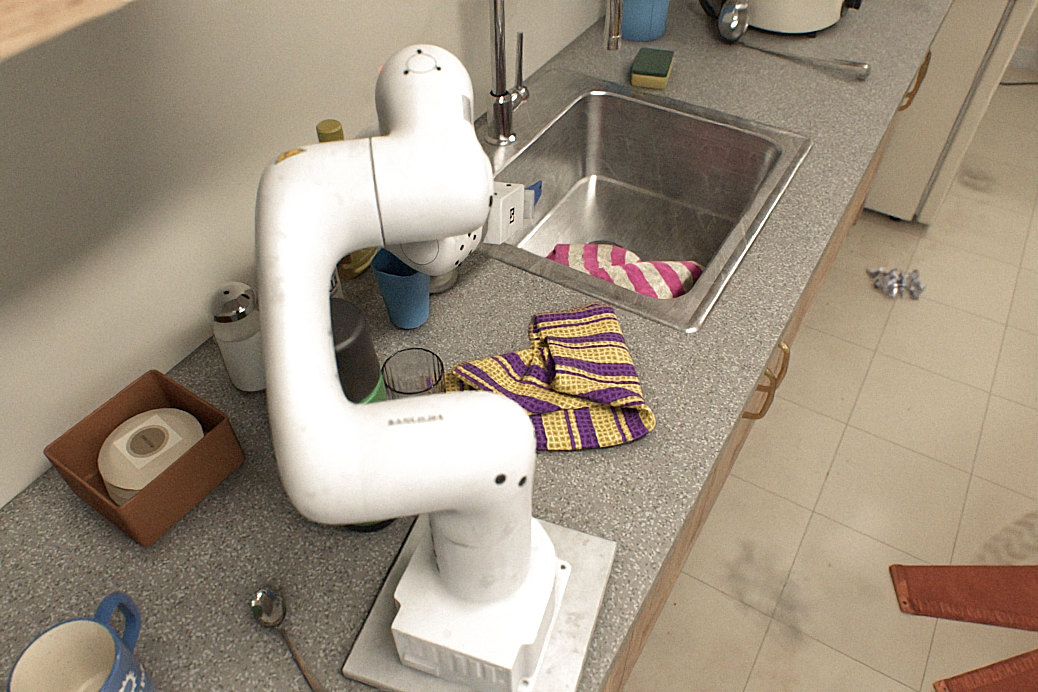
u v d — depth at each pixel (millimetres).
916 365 2162
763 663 1592
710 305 1009
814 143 1282
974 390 2097
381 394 673
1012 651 1606
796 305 1033
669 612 1668
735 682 1566
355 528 778
